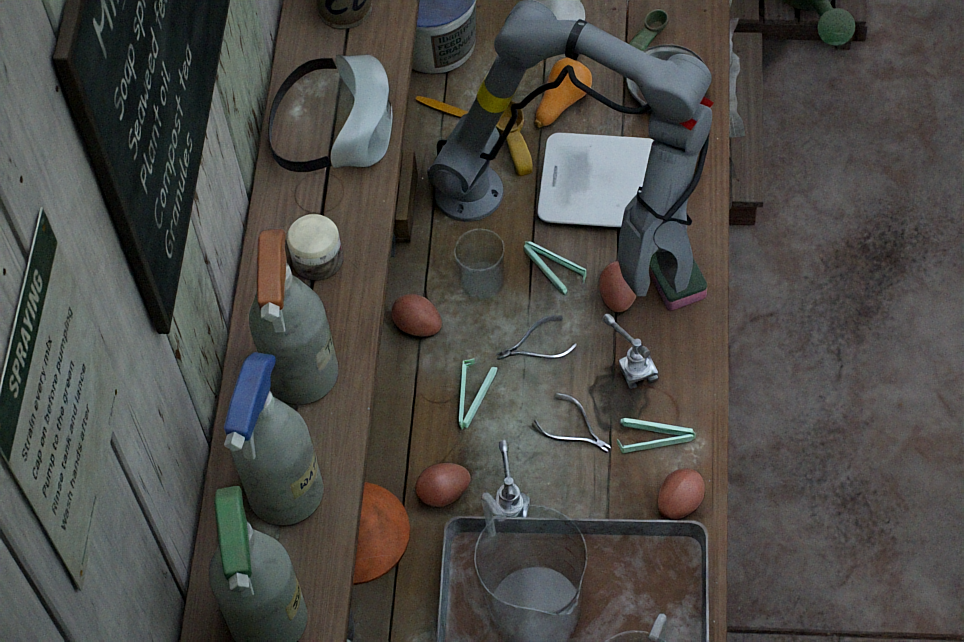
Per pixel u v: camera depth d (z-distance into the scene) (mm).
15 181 1549
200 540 2179
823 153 4041
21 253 1569
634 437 2785
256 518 2190
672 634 2620
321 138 2468
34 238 1587
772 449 3683
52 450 1648
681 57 2553
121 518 1891
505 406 2822
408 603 2668
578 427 2799
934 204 3959
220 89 2268
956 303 3832
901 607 3500
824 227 3943
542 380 2842
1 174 1515
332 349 2230
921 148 4035
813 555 3563
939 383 3739
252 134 2450
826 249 3915
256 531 1985
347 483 2207
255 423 1987
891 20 4220
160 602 2051
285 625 2054
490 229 2989
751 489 3641
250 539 1935
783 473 3655
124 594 1909
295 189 2428
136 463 1940
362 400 2263
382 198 2414
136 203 1848
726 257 2939
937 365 3760
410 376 2858
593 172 3013
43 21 1607
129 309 1898
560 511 2730
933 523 3584
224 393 2278
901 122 4073
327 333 2196
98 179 1780
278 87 2516
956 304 3831
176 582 2140
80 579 1739
